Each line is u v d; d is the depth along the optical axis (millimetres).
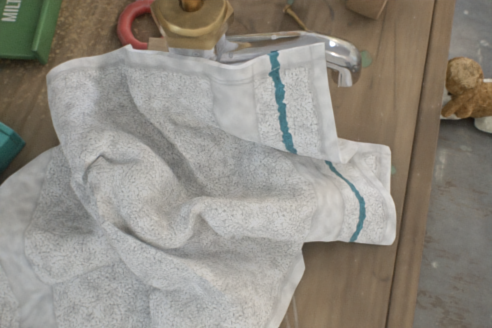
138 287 324
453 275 1260
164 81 310
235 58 308
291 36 300
